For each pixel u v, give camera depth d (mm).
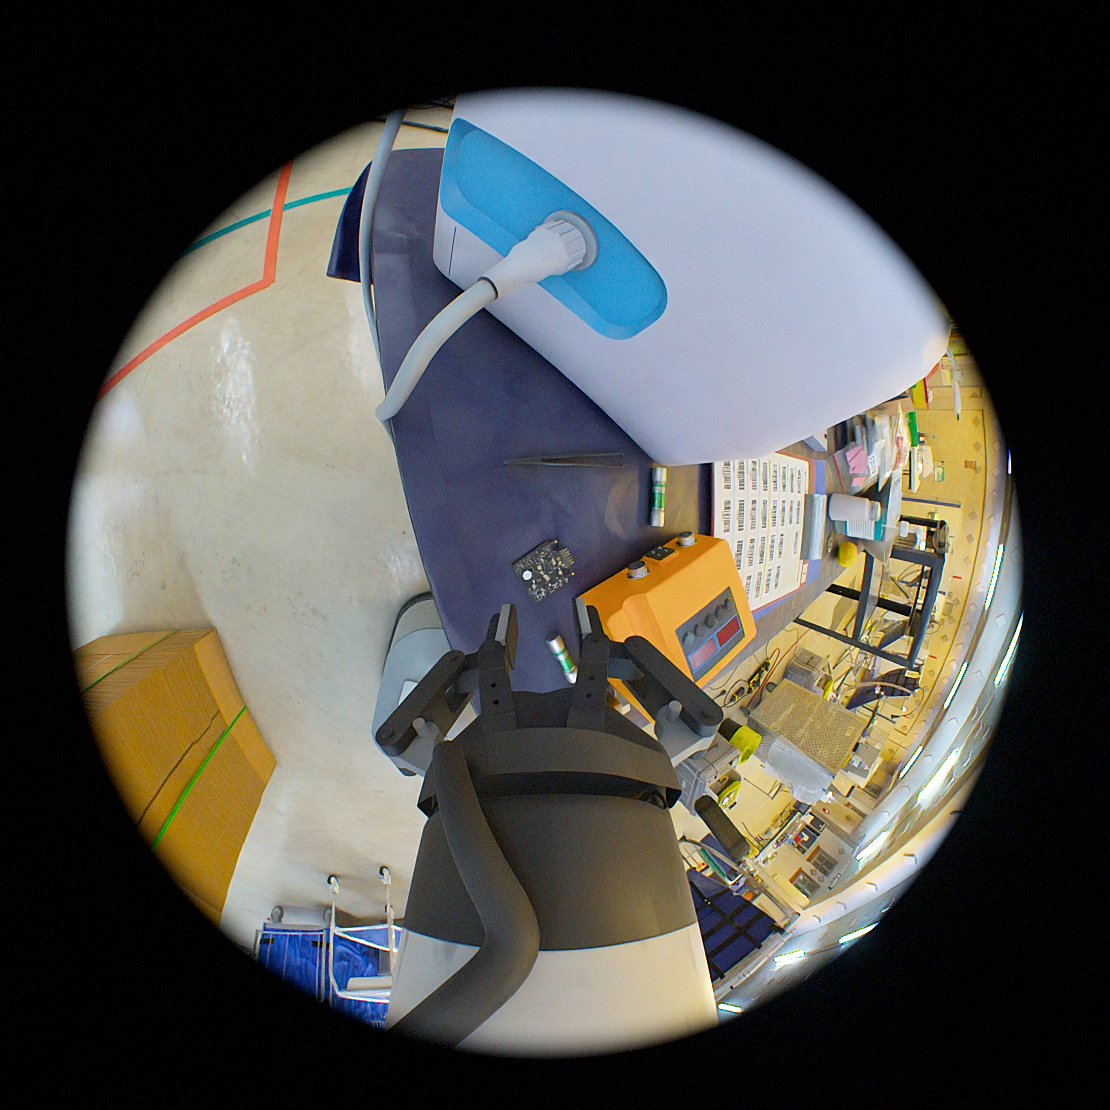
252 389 551
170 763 300
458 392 182
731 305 77
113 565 388
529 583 234
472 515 207
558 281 118
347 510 772
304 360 599
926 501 3137
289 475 676
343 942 814
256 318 475
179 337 345
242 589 675
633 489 249
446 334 92
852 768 1086
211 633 618
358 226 149
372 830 1029
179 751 348
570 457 221
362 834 1014
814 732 1361
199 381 448
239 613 681
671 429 182
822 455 386
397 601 888
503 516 215
